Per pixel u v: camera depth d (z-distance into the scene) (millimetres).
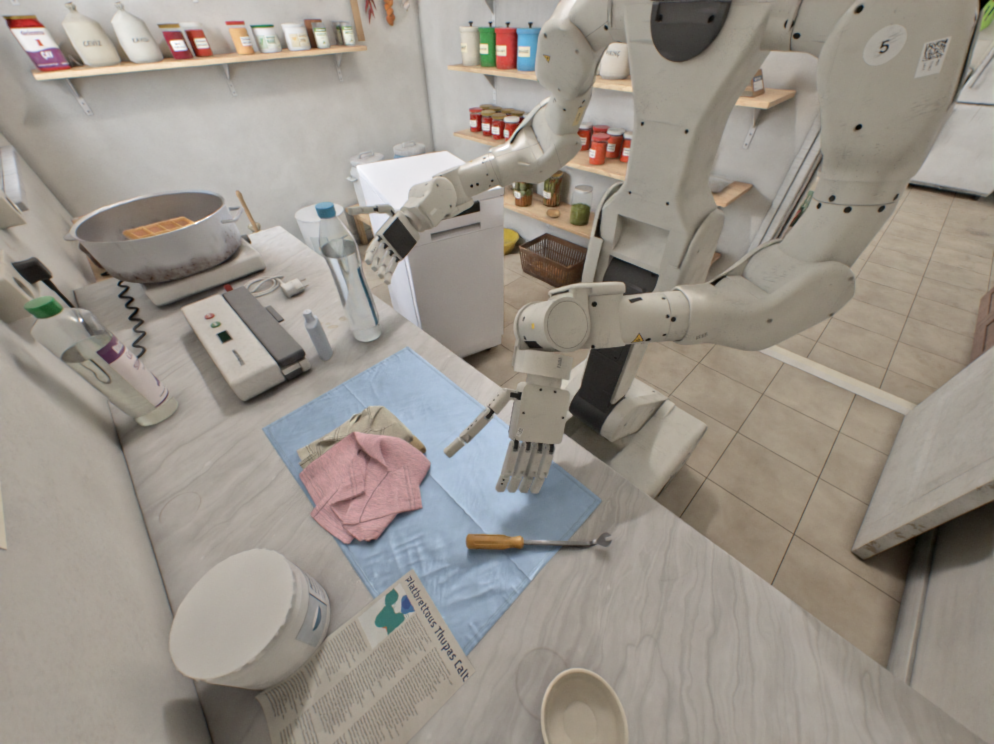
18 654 280
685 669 435
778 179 1643
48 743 259
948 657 964
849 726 399
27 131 1698
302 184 2597
